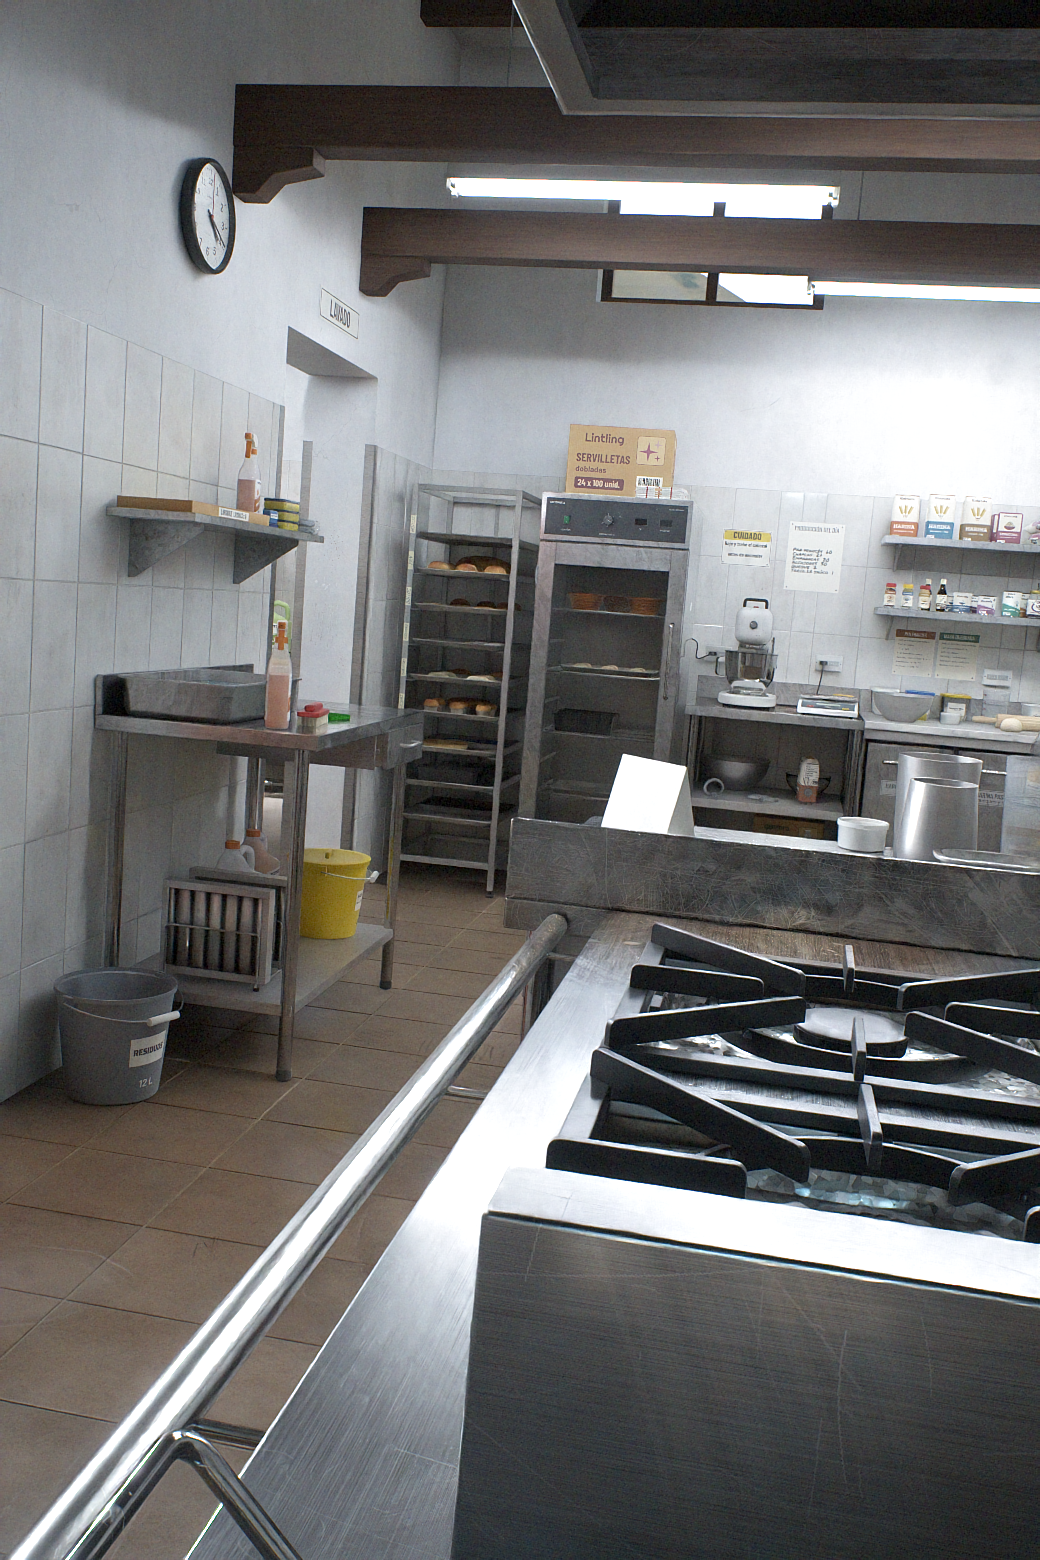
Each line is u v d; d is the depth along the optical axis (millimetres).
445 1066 1133
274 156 3977
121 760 3545
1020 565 5976
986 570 6005
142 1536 1838
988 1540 476
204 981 3684
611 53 1642
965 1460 477
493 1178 884
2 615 3068
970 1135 995
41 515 3183
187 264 3785
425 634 6512
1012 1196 908
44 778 3313
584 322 6222
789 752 6249
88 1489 574
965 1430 477
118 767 3545
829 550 6119
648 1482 498
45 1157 2986
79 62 3157
